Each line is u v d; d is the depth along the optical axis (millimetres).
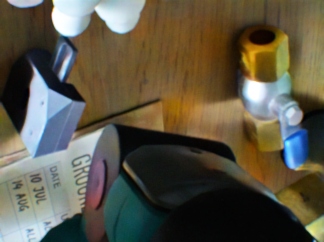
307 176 575
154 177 111
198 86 468
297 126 463
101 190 131
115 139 129
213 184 107
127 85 440
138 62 434
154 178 111
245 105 471
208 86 472
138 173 116
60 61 378
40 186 447
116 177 125
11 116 389
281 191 570
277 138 483
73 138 440
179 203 105
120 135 129
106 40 414
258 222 94
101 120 445
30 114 370
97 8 320
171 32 433
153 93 454
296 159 470
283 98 453
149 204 107
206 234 93
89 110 438
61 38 374
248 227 93
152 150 121
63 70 369
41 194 451
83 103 361
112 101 442
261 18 460
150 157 118
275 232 94
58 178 450
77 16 309
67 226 146
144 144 129
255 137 488
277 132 480
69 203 466
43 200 454
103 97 437
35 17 384
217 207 96
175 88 460
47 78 367
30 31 388
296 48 491
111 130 133
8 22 378
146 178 112
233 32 456
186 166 113
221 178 109
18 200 445
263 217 95
